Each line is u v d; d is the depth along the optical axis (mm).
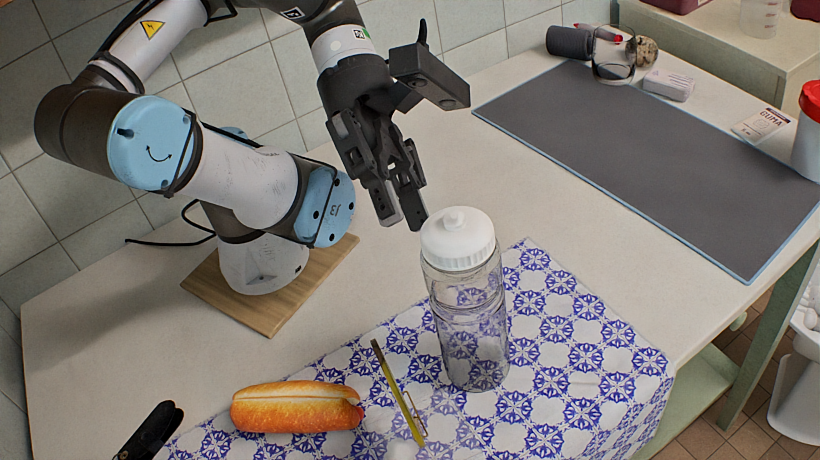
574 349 652
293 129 1017
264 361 718
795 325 1097
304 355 715
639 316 668
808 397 1212
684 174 820
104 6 736
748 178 790
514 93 1046
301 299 770
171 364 738
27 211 828
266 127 987
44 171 813
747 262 685
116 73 498
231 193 546
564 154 898
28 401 725
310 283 788
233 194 549
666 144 875
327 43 568
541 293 719
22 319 851
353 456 606
